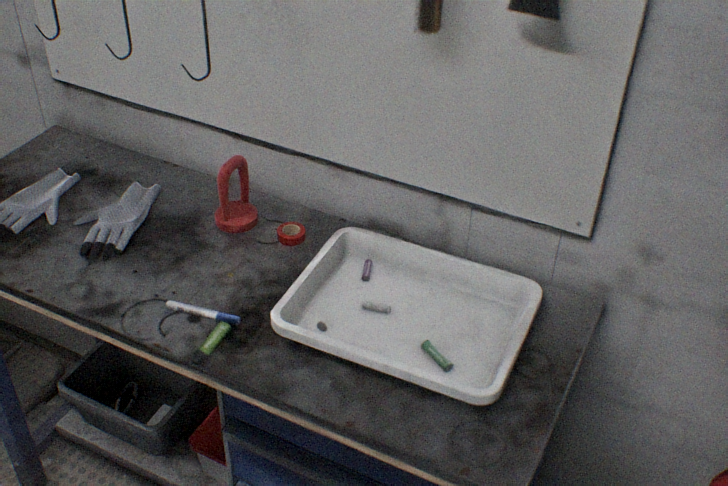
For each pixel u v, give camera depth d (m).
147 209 1.665
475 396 1.249
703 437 1.557
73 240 1.606
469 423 1.269
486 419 1.275
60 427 2.137
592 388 1.619
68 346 2.519
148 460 2.060
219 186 1.557
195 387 2.051
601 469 1.733
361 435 1.249
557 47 1.244
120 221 1.646
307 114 1.544
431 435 1.250
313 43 1.448
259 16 1.470
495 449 1.232
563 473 1.795
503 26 1.266
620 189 1.349
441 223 1.565
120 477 2.223
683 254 1.361
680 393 1.524
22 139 2.039
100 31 1.677
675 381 1.514
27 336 2.607
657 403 1.563
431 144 1.451
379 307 1.447
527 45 1.265
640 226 1.369
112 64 1.714
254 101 1.588
